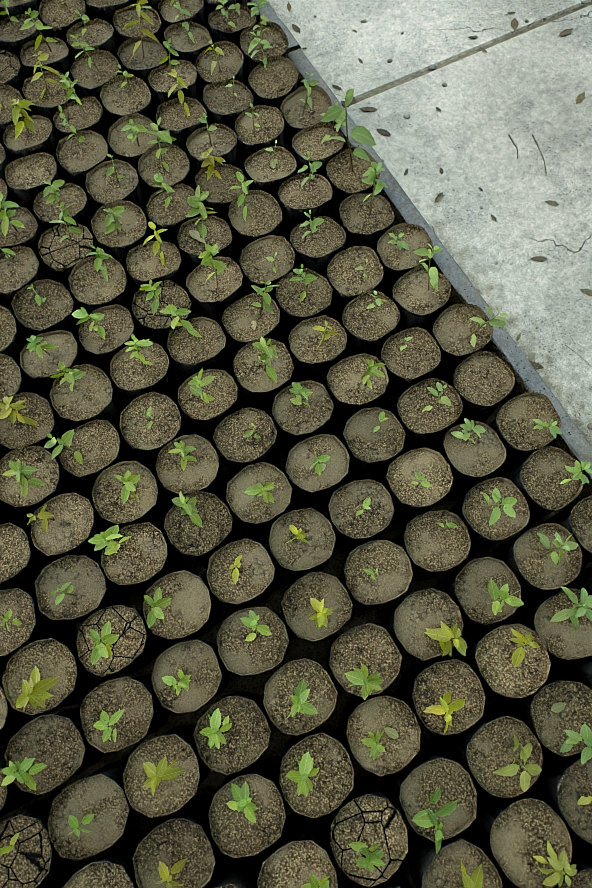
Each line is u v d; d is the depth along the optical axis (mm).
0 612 1110
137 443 1228
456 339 1291
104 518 1152
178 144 1517
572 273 1558
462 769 1006
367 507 1101
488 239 1597
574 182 1657
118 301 1350
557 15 1885
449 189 1655
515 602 1025
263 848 976
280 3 1912
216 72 1574
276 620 1097
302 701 990
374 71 1809
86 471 1193
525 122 1732
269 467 1199
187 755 1021
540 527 1134
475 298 1371
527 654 1064
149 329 1311
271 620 1096
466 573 1117
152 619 1043
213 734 953
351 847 975
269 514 1168
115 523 1211
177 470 1205
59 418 1288
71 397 1248
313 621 1097
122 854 1004
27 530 1310
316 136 1481
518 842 972
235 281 1335
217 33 1599
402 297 1322
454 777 1004
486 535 1138
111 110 1514
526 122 1732
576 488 1174
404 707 1053
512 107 1752
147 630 1120
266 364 1209
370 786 1081
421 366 1256
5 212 1342
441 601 1095
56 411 1288
